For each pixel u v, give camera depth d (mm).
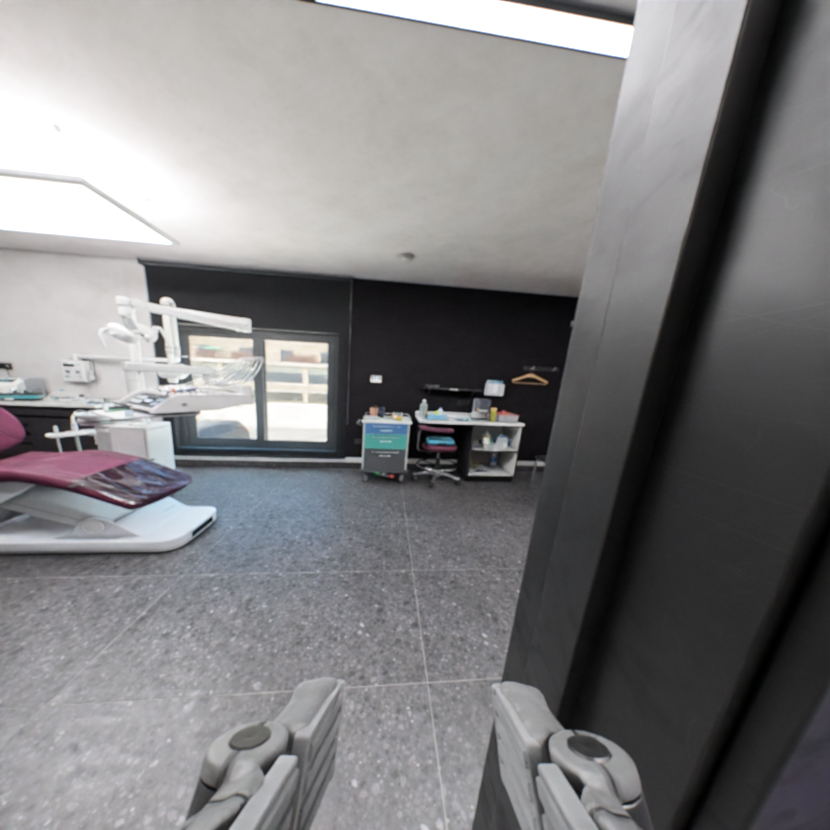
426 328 3056
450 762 780
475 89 991
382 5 775
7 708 854
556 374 3313
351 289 2898
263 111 1112
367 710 893
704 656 100
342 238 2081
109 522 1603
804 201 82
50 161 1441
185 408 1496
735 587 93
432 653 1093
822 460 76
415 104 1055
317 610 1270
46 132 1263
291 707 69
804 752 83
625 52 854
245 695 919
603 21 787
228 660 1029
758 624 87
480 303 3047
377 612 1275
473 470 3175
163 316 2582
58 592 1300
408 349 3090
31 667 972
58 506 1583
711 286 105
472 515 2278
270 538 1816
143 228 1617
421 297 2978
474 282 2833
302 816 53
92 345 2799
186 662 1014
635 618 127
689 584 106
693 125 104
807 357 80
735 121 97
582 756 53
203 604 1272
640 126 141
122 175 1519
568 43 839
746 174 97
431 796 714
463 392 3260
